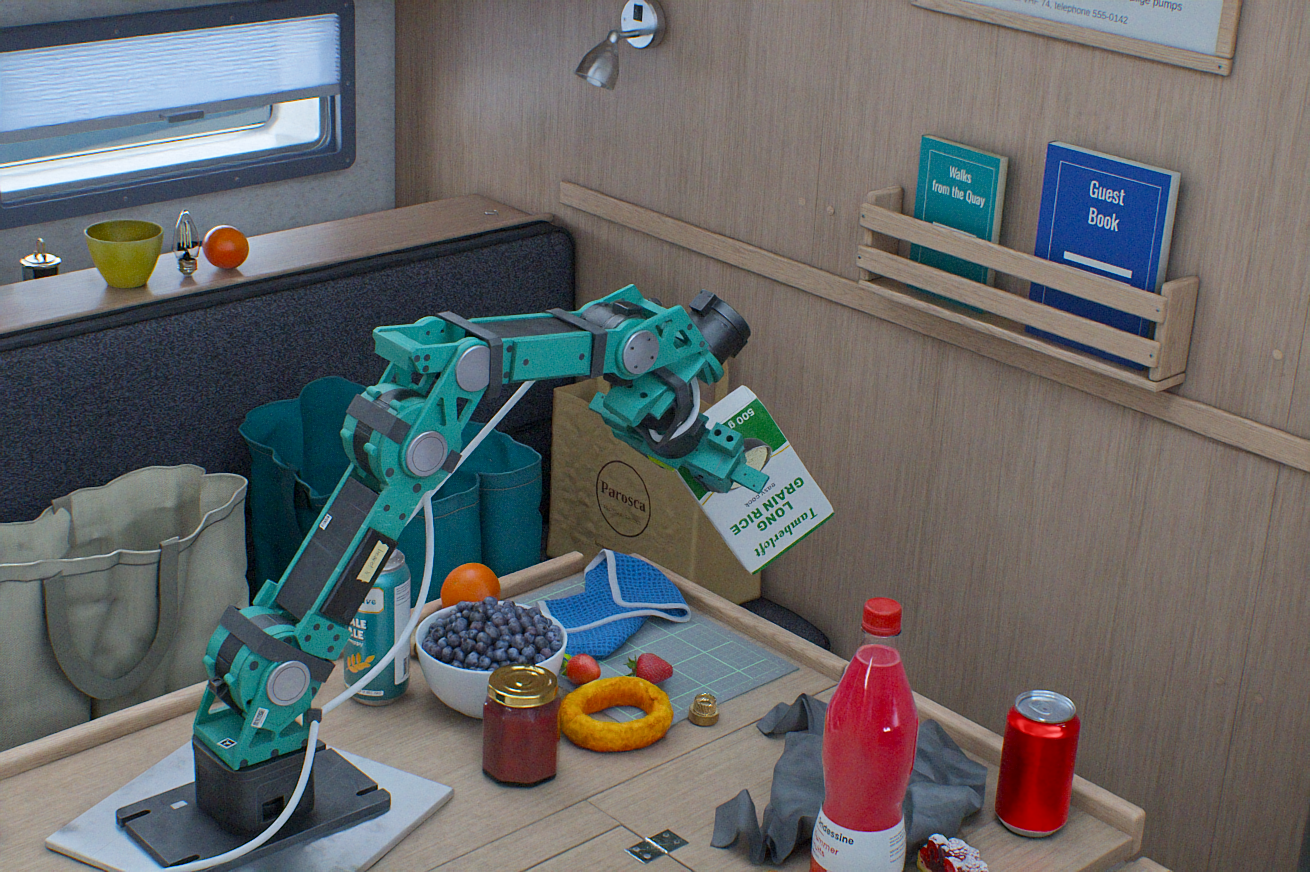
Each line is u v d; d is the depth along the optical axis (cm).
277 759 178.0
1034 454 249.6
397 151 331.6
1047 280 233.7
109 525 241.8
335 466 272.4
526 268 296.3
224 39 301.0
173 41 296.7
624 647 216.7
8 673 216.2
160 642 228.1
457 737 198.9
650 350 189.8
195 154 314.8
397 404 175.9
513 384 300.1
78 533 240.3
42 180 298.0
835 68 258.8
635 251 294.7
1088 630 249.7
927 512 264.7
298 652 175.6
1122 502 241.6
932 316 255.3
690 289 288.0
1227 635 235.0
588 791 191.1
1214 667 237.4
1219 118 220.4
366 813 183.7
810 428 276.9
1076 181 230.9
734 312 197.3
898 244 257.9
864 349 266.3
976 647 263.9
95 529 241.6
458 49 313.9
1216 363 227.7
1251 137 218.1
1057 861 184.1
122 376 255.0
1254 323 223.0
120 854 176.8
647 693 202.9
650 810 188.6
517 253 294.9
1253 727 235.3
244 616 176.3
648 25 279.0
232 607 177.7
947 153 244.7
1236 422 226.5
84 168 304.9
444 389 176.4
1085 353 235.1
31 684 218.4
